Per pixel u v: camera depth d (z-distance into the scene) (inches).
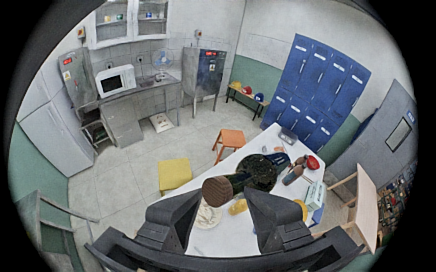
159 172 34.77
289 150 33.87
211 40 72.12
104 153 52.46
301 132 62.49
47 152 20.18
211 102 109.52
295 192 22.96
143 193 43.38
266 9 51.58
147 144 63.47
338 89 34.67
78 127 37.77
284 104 65.81
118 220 31.61
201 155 63.94
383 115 16.77
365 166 29.84
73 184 33.15
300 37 38.94
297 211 1.98
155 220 2.26
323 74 39.26
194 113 84.73
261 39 69.13
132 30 32.56
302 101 55.47
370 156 26.70
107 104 39.10
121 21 27.57
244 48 84.26
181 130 76.08
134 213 36.03
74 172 35.64
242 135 53.50
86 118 41.22
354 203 35.47
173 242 2.14
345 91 32.53
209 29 64.39
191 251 13.30
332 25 26.38
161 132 72.18
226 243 14.88
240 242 15.06
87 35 23.60
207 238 15.34
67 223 17.90
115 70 37.42
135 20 29.18
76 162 35.16
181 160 39.51
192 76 68.14
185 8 44.75
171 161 38.55
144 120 78.40
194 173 55.42
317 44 33.94
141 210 37.81
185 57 65.79
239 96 113.39
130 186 44.02
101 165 46.82
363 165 31.07
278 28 55.18
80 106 35.31
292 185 24.44
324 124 48.44
